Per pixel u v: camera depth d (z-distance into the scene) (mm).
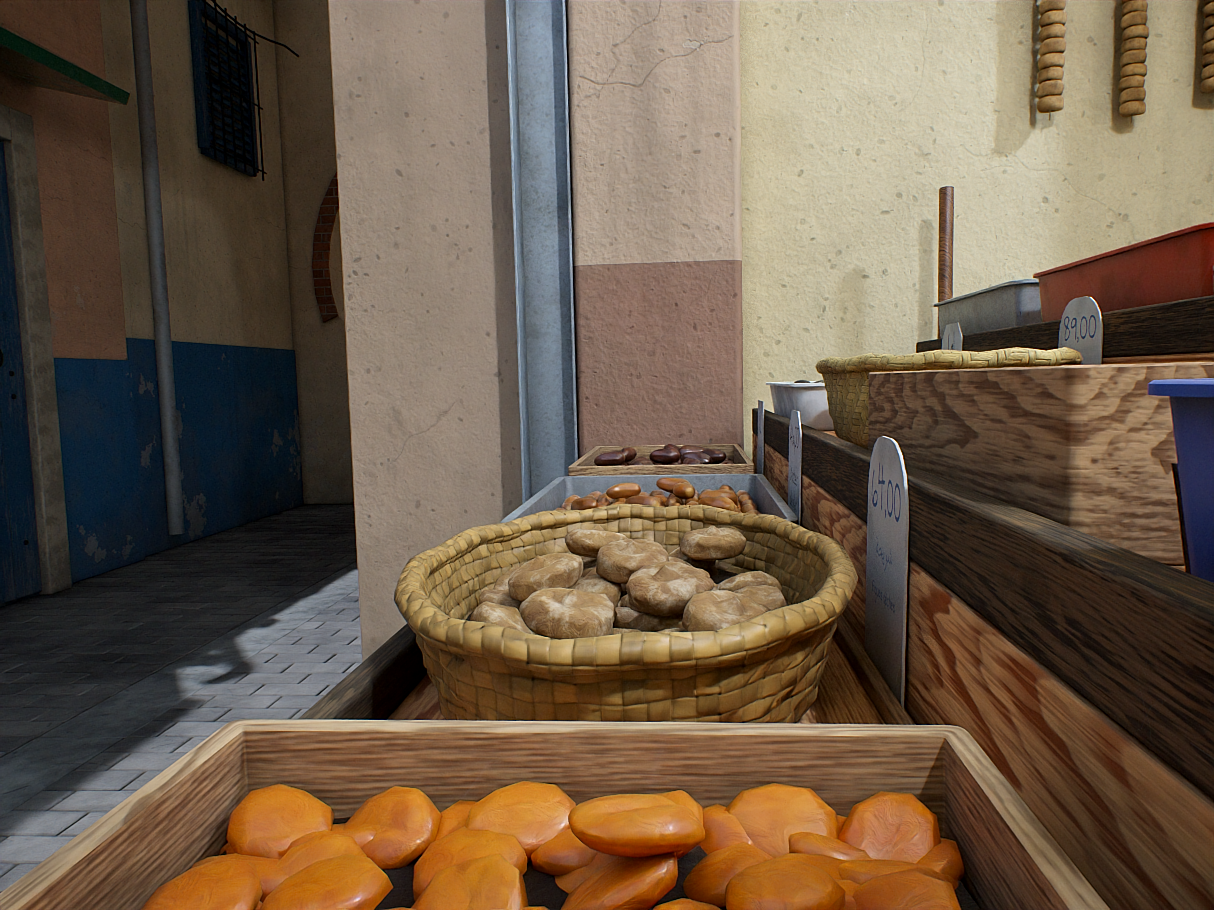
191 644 3155
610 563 504
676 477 1058
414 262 1652
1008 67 1536
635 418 1495
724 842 254
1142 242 757
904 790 268
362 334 1673
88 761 2177
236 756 279
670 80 1439
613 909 209
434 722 283
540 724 280
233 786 277
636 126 1450
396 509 1699
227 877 221
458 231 1640
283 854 253
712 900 228
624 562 501
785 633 350
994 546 314
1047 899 191
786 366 1614
